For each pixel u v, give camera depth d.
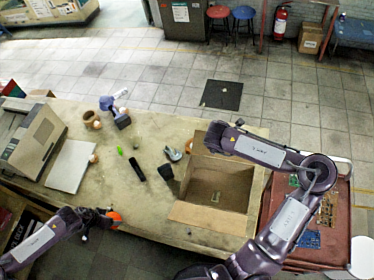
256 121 2.328
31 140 1.101
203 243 0.930
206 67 2.844
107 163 1.194
